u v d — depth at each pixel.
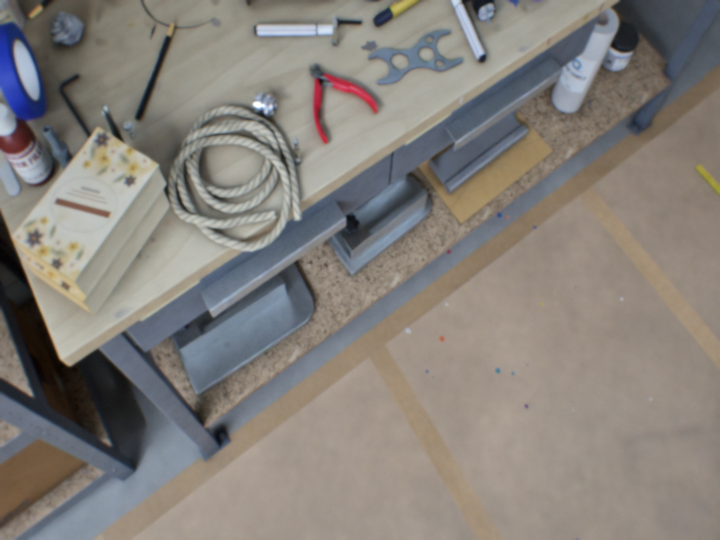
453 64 1.004
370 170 1.018
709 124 2.088
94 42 1.013
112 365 1.730
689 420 1.701
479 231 1.915
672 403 1.718
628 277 1.864
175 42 1.017
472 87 0.993
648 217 1.945
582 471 1.643
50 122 0.951
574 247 1.899
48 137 0.840
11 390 1.042
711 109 2.112
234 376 1.499
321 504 1.599
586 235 1.916
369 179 1.039
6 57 0.850
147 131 0.948
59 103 0.965
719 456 1.665
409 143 1.037
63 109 0.961
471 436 1.673
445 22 1.044
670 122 2.087
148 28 1.027
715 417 1.706
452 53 1.019
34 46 1.008
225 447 1.649
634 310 1.823
